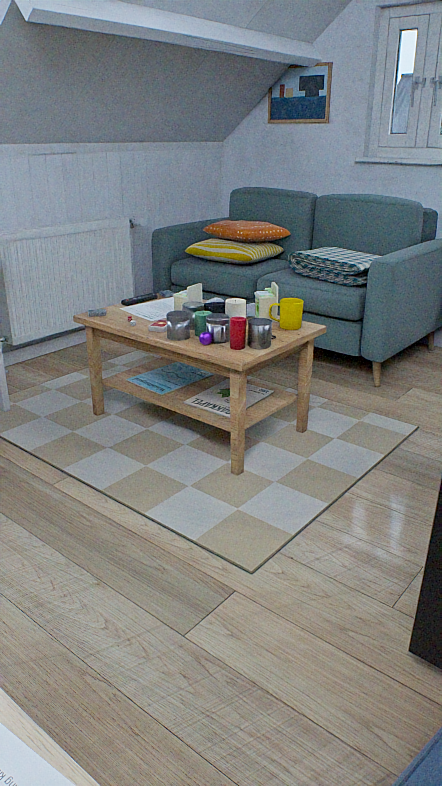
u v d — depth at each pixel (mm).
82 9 1990
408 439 2206
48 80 2352
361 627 1355
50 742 311
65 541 1644
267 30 2795
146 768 1044
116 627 1354
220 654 1284
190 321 2038
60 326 2961
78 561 1566
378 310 2463
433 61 2819
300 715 1144
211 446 2141
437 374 2814
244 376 1829
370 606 1417
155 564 1557
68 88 2461
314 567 1548
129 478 1939
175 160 3422
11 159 2645
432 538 1104
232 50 2616
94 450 2111
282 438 2199
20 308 2757
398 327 2558
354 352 2635
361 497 1850
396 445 2151
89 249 2976
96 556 1586
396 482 1930
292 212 3150
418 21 2806
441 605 1134
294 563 1563
